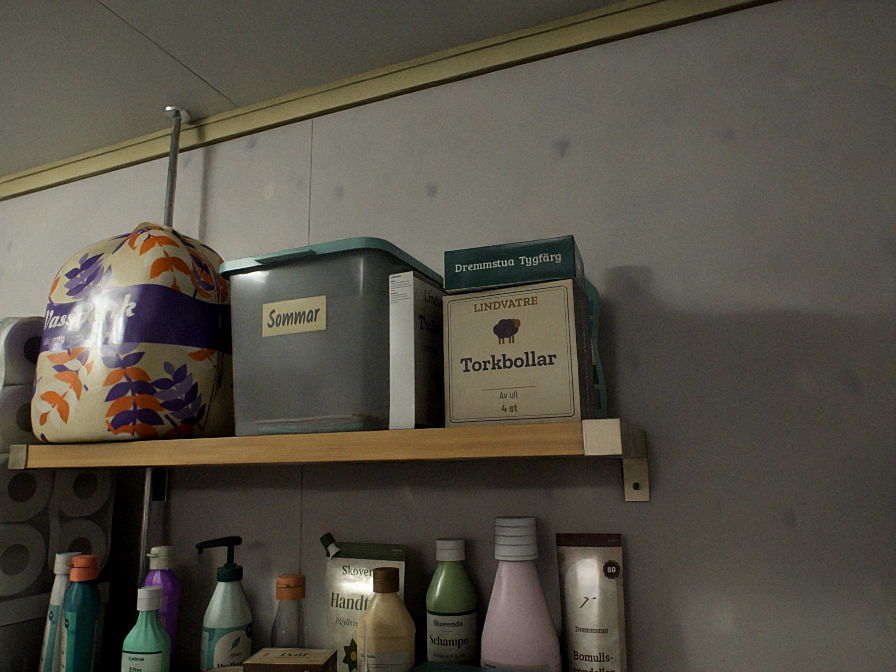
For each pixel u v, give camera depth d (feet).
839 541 2.228
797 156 2.523
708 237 2.595
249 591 3.092
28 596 2.764
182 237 2.977
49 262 4.126
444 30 3.044
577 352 1.971
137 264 2.609
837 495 2.257
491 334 2.093
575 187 2.853
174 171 3.596
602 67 2.914
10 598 2.720
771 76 2.620
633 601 2.444
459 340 2.137
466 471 2.794
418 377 2.128
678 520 2.439
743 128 2.624
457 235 3.031
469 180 3.063
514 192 2.962
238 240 3.542
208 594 3.178
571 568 2.374
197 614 3.180
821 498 2.274
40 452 2.669
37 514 3.121
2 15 2.848
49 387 2.586
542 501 2.646
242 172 3.628
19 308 4.155
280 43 3.108
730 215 2.579
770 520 2.322
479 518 2.733
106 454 2.523
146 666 2.409
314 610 2.942
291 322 2.437
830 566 2.224
